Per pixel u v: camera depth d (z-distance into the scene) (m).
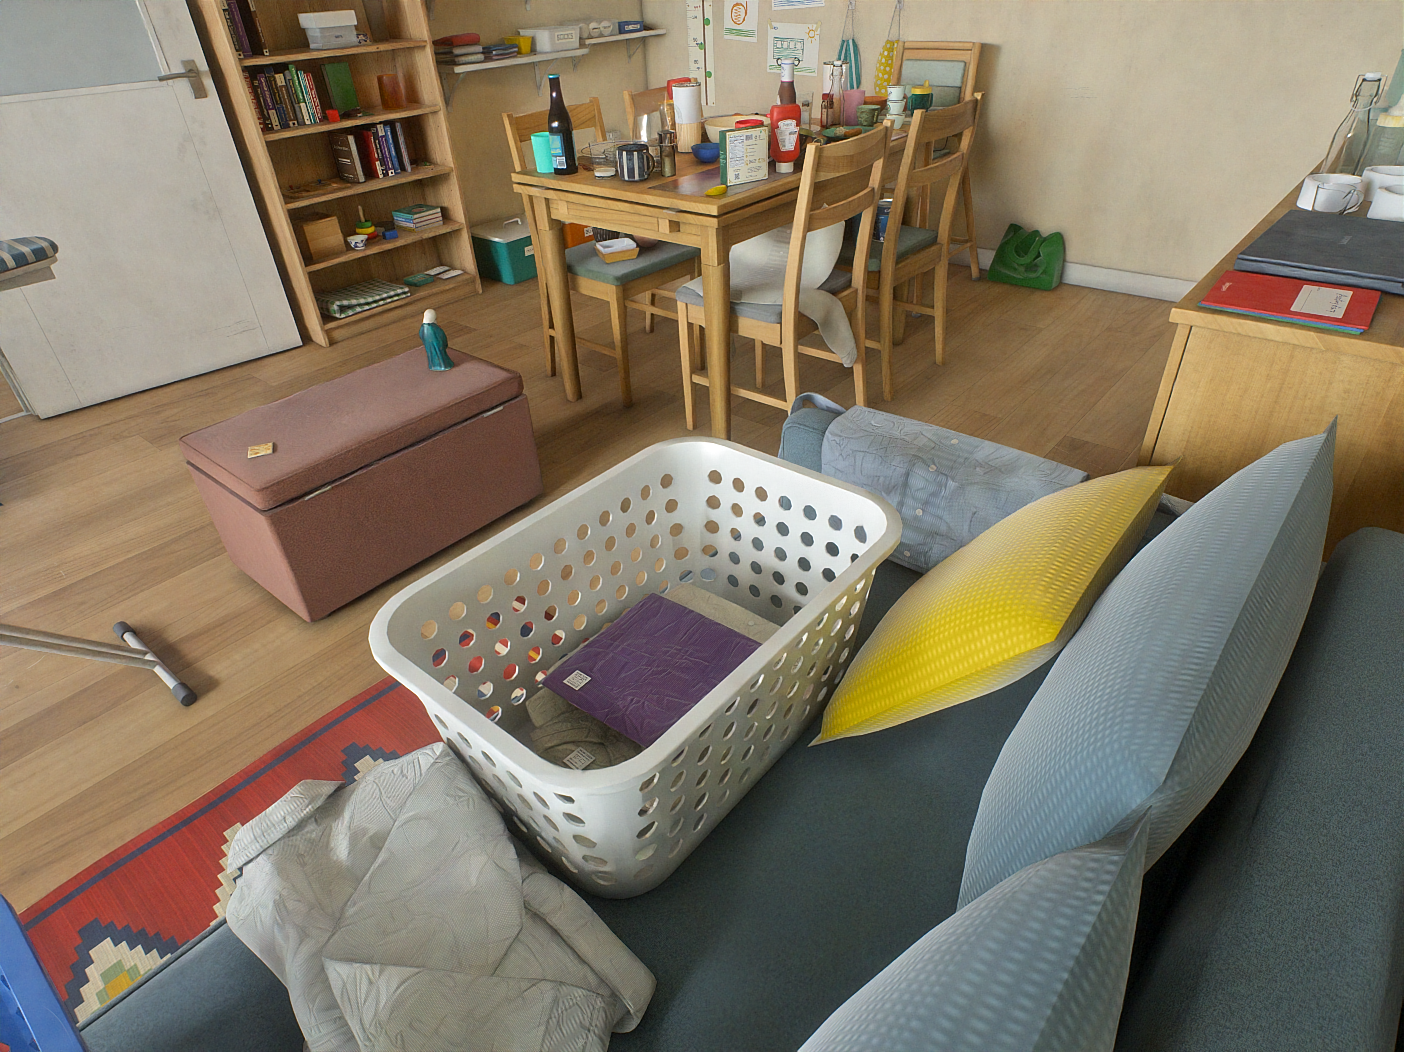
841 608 0.953
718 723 0.813
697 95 2.520
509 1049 0.696
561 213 2.501
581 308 3.678
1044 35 3.290
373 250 3.442
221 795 1.555
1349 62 2.765
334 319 3.441
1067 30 3.233
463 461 2.092
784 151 2.281
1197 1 2.943
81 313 2.902
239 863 0.868
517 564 1.011
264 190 3.130
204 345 3.196
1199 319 1.207
